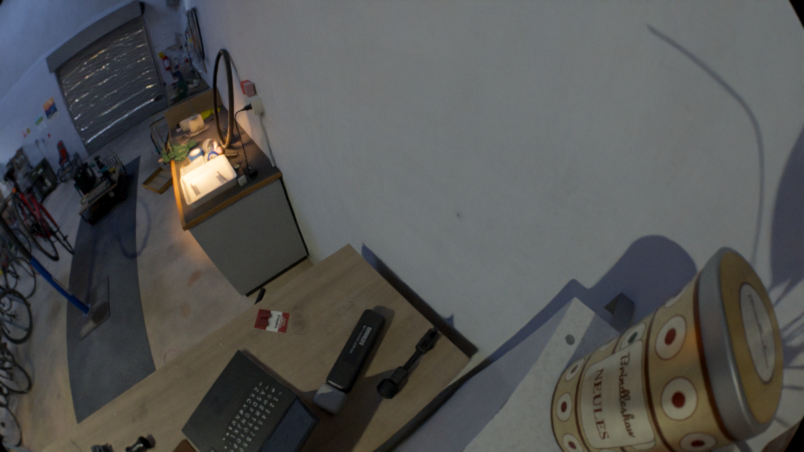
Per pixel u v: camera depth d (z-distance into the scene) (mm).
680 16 91
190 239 2102
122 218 2257
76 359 1026
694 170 152
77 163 3421
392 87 441
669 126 159
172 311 1602
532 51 238
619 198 242
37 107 1699
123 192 2603
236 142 1645
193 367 550
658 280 229
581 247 314
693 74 112
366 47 429
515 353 325
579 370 160
